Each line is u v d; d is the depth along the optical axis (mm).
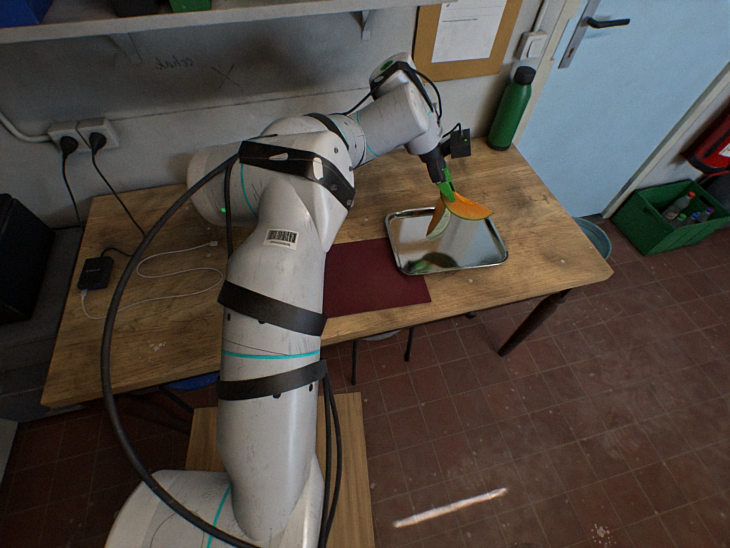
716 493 1345
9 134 944
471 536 1263
